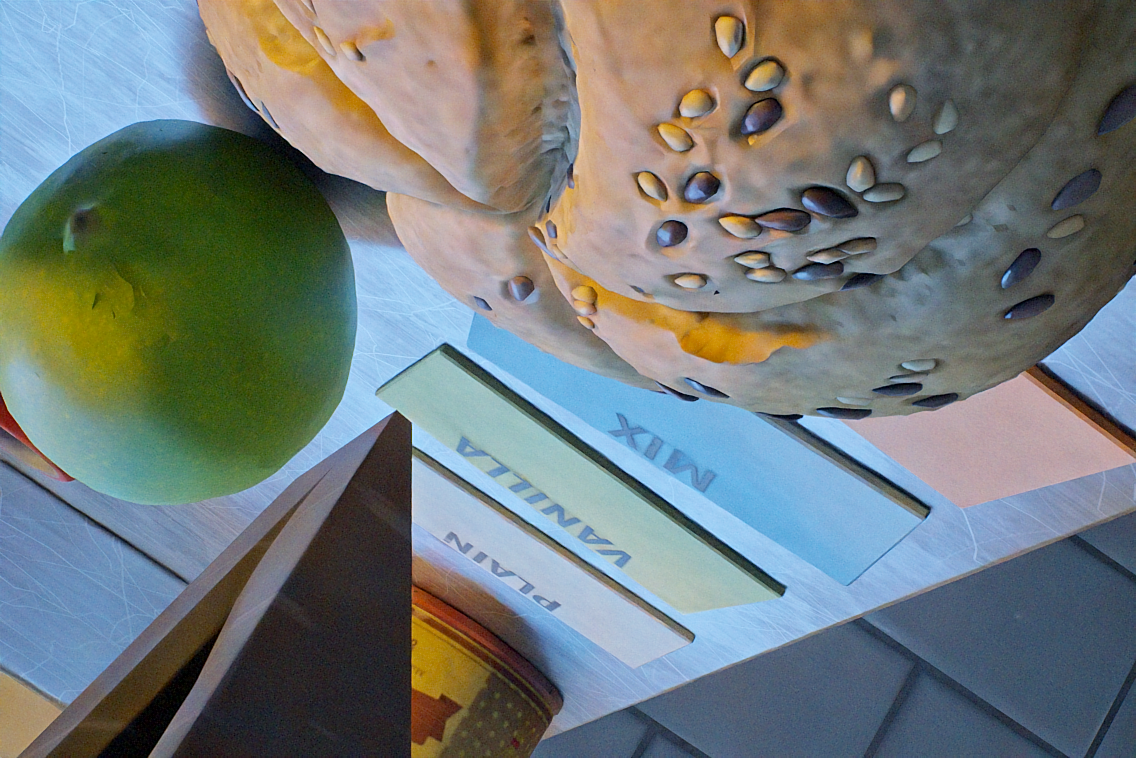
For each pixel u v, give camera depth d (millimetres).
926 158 186
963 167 188
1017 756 921
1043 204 194
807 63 181
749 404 223
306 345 379
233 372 369
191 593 153
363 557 143
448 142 205
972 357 211
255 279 369
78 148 464
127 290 361
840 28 179
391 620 141
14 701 845
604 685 617
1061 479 330
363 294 443
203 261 364
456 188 214
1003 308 203
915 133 184
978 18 180
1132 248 205
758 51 181
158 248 363
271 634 129
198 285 363
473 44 194
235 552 155
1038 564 940
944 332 206
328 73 216
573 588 537
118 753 140
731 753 897
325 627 134
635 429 414
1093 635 939
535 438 453
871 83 181
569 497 475
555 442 448
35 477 841
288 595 133
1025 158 192
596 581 520
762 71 181
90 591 844
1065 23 183
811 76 181
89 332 362
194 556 798
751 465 397
